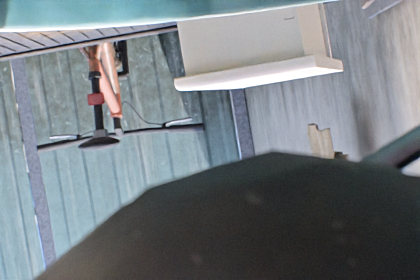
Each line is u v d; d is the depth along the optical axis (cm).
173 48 464.1
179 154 464.5
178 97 464.8
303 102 240.1
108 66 314.4
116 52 331.9
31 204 464.1
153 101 464.6
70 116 463.9
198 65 33.8
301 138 257.7
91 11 20.4
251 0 22.4
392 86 133.6
